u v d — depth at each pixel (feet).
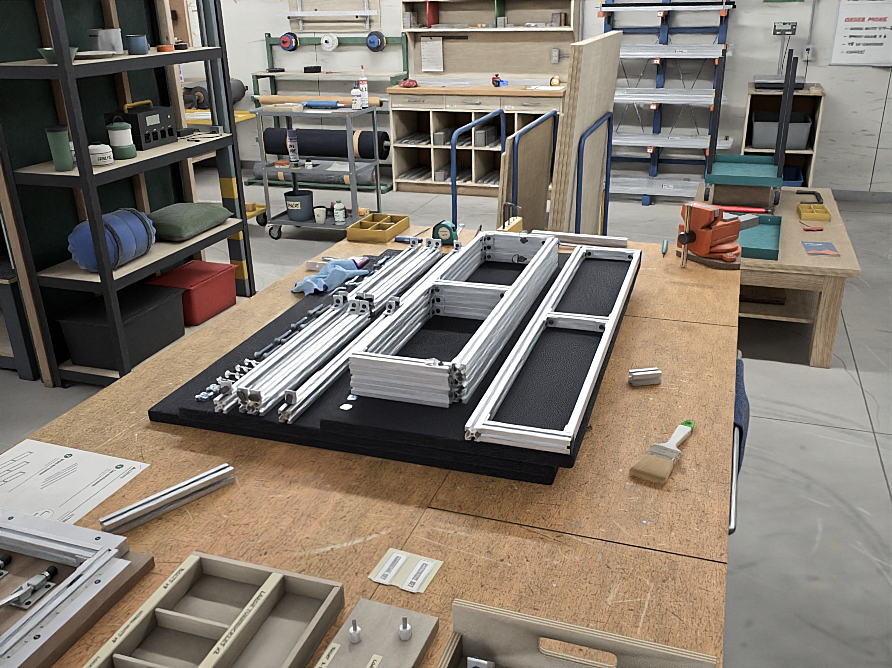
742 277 12.153
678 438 4.667
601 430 4.851
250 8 25.173
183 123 14.386
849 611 7.516
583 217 14.404
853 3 19.869
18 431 10.998
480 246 7.020
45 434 4.951
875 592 7.742
